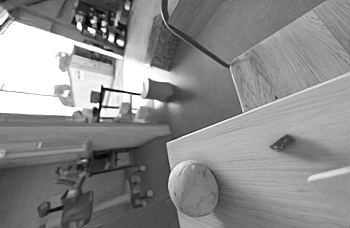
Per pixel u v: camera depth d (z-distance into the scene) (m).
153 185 1.945
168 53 1.776
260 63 0.435
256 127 0.178
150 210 1.075
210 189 0.190
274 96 0.390
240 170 0.190
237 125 0.202
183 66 1.610
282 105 0.156
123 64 5.931
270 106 0.167
